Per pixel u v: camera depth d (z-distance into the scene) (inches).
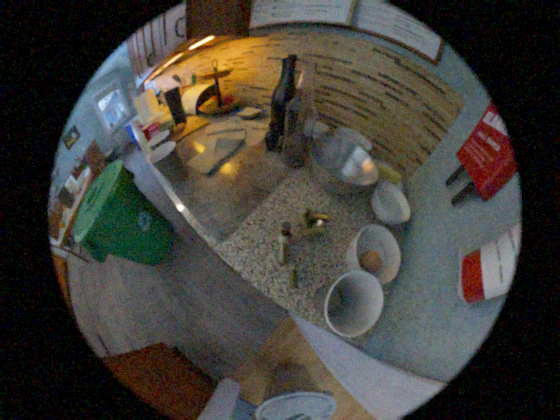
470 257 2.14
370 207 13.73
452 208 6.12
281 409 7.89
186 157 15.41
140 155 69.69
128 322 20.24
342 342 8.69
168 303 31.31
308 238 10.82
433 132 9.56
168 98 12.79
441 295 3.96
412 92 8.02
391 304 8.11
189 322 29.84
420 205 11.62
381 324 7.37
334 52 9.59
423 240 8.78
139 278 32.35
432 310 3.93
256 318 34.59
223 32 7.42
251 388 19.64
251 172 14.49
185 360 20.20
